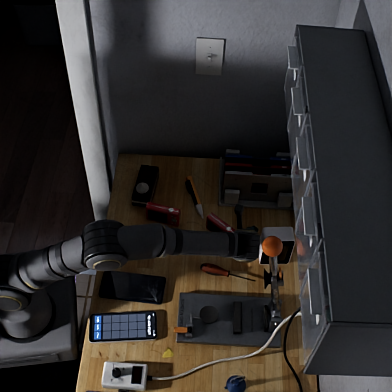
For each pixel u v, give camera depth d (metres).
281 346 1.287
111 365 1.217
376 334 0.662
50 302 1.290
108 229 1.054
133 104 1.523
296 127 1.070
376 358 0.722
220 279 1.395
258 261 1.432
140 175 1.546
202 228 1.491
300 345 1.290
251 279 1.383
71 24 1.303
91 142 1.629
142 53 1.384
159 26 1.318
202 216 1.503
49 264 1.082
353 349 0.700
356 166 0.808
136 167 1.618
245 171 1.495
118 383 1.191
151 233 1.069
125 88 1.478
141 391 1.208
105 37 1.349
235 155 1.502
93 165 1.710
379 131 0.857
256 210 1.536
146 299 1.341
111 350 1.266
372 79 0.937
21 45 3.354
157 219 1.489
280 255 1.394
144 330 1.289
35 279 1.101
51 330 1.278
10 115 2.961
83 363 1.243
